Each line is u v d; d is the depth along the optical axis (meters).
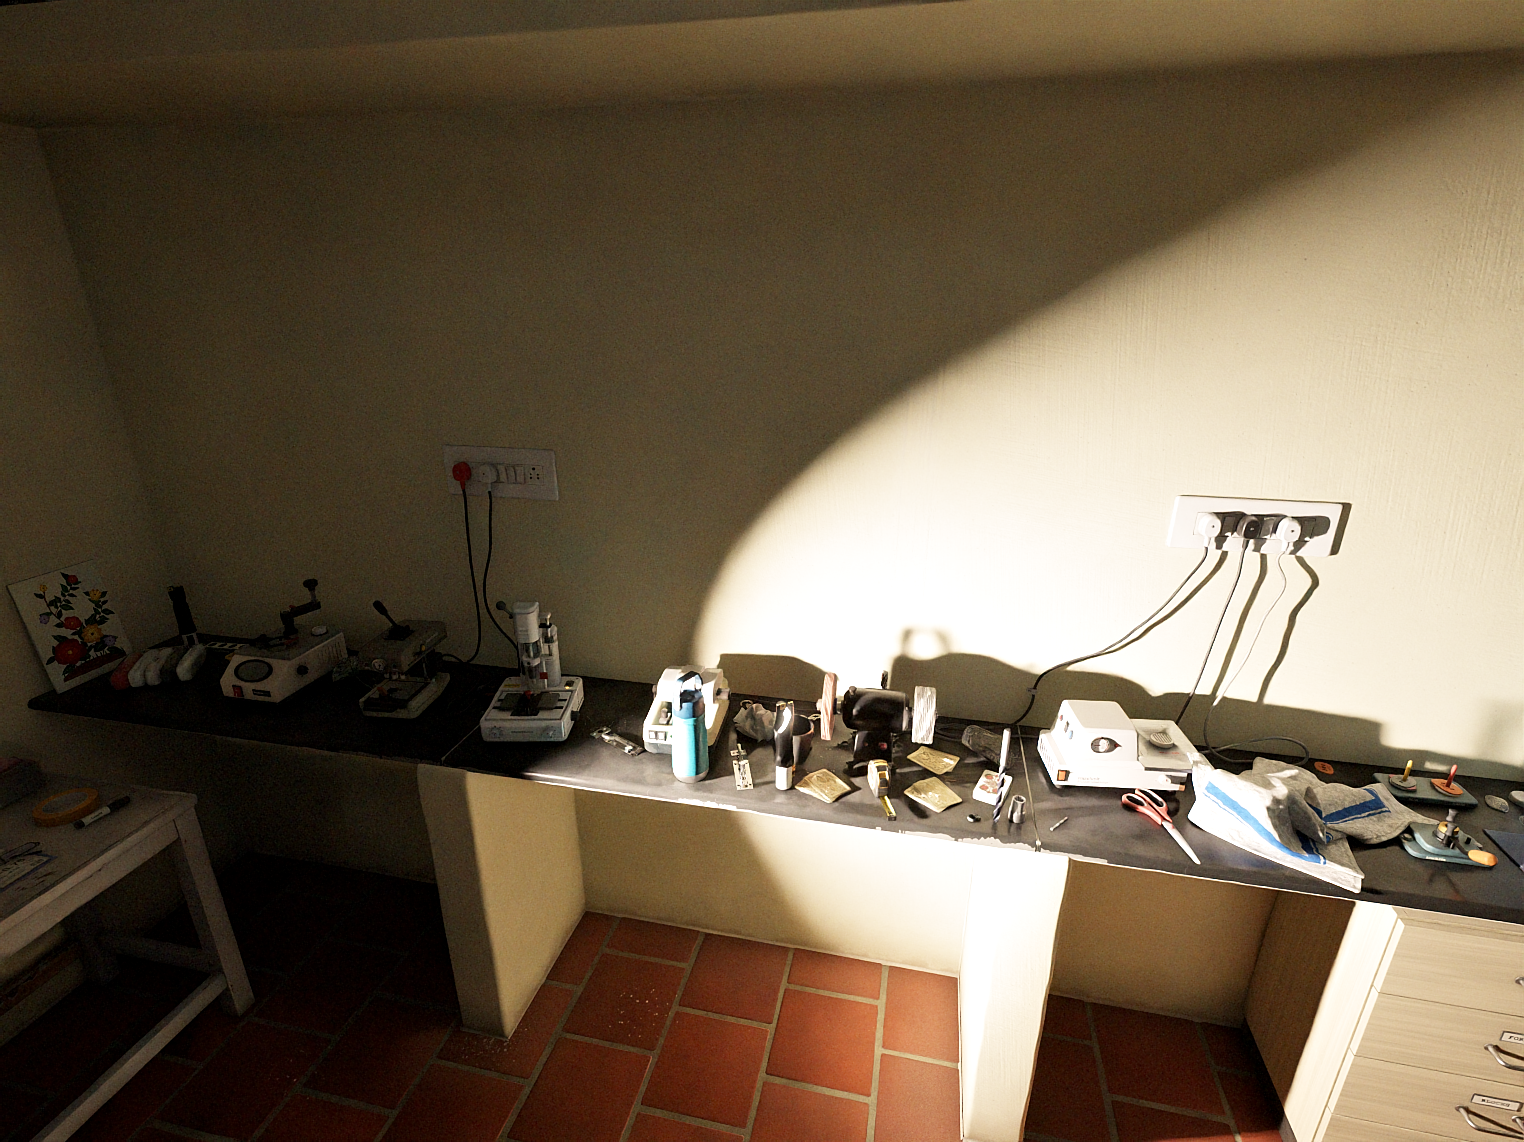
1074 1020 1.954
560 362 1.720
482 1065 1.835
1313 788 1.513
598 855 2.219
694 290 1.600
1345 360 1.392
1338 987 1.506
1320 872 1.324
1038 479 1.582
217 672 2.021
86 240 1.877
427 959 2.128
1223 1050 1.879
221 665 2.059
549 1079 1.803
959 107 1.385
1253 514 1.507
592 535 1.856
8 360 1.787
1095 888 1.893
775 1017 1.961
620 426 1.742
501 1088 1.782
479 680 1.969
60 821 1.666
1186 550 1.567
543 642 1.736
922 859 1.976
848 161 1.454
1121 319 1.447
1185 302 1.414
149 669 1.931
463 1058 1.852
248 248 1.790
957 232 1.456
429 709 1.842
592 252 1.619
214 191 1.759
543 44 1.174
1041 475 1.577
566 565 1.902
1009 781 1.547
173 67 1.306
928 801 1.509
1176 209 1.368
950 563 1.685
